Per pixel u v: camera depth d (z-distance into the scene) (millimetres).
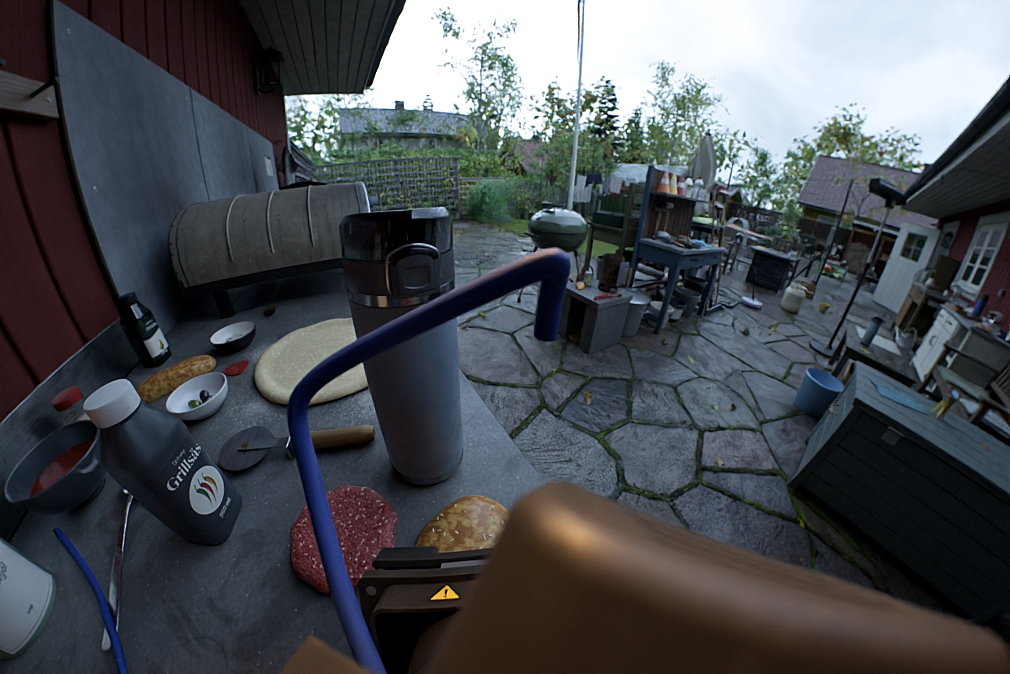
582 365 1990
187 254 472
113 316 350
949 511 366
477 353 2107
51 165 191
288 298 695
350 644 58
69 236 246
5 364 131
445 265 178
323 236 618
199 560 160
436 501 251
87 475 152
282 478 252
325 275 867
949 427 487
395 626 92
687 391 1715
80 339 265
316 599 160
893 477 584
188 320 569
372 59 1990
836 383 1343
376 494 239
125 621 94
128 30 278
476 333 2373
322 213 609
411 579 100
